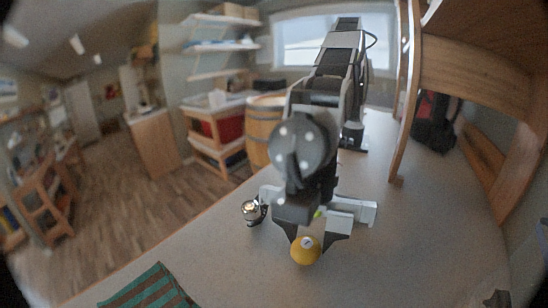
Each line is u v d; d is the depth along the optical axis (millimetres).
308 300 176
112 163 2312
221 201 384
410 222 273
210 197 1719
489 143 273
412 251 211
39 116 853
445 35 200
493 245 112
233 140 2045
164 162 2052
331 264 230
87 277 469
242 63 2763
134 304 115
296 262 221
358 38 252
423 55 262
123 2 977
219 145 1793
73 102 2699
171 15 1524
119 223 1180
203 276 209
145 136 1758
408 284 156
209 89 2379
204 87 2298
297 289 195
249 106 1516
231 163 2100
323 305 165
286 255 256
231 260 245
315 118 193
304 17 2090
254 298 182
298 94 222
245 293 189
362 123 598
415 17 220
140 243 1045
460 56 200
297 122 162
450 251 172
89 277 483
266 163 1605
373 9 1433
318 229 304
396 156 367
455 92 240
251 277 216
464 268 123
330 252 253
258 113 1460
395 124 808
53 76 1383
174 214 1448
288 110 207
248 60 2853
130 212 1361
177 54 1805
